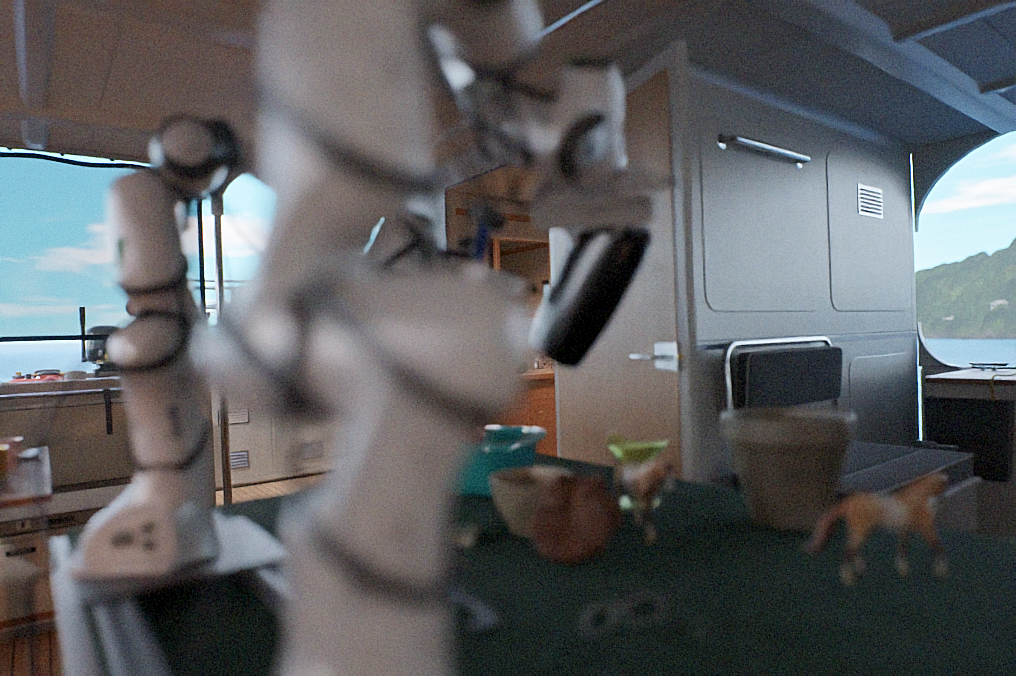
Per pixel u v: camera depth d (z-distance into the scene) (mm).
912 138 3256
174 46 1997
